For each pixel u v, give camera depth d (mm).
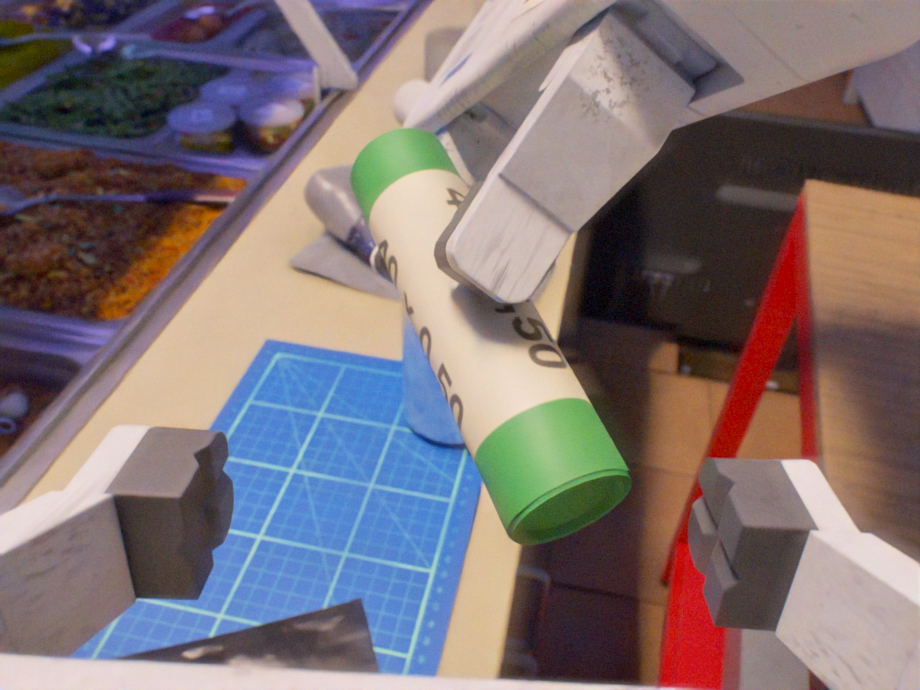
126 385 516
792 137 1475
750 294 1690
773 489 100
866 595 87
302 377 527
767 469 104
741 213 1574
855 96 3121
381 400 514
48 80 1108
